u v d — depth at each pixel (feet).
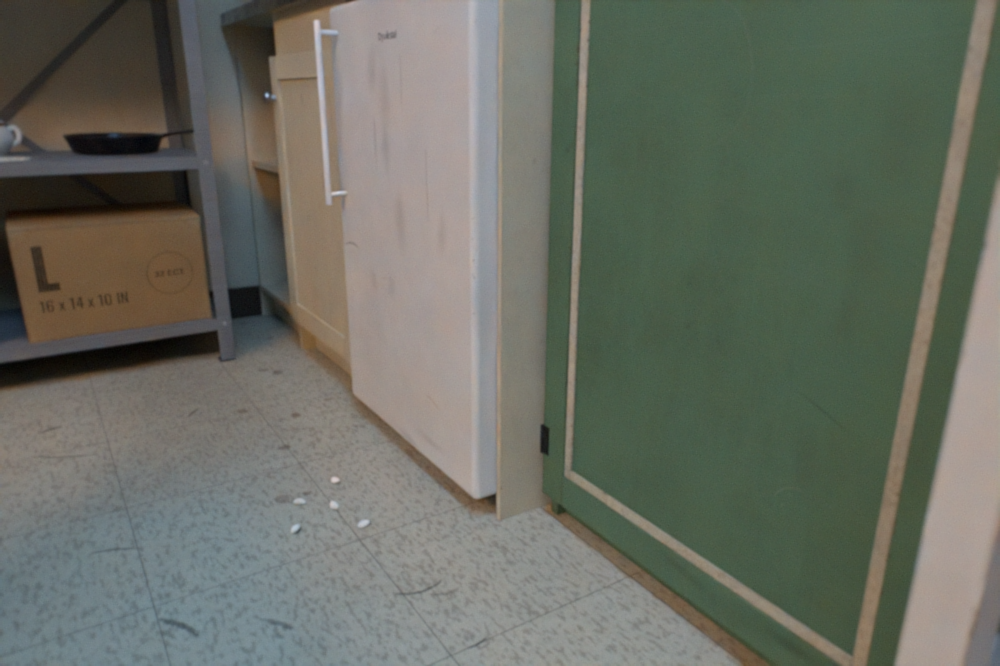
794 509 2.636
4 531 3.891
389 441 4.952
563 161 3.402
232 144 7.264
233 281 7.621
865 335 2.296
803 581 2.654
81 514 4.056
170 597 3.385
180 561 3.650
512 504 4.041
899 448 2.248
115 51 6.526
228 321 6.370
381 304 4.616
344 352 5.550
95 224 5.680
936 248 2.059
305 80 5.368
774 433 2.657
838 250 2.327
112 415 5.326
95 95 6.531
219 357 6.502
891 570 2.326
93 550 3.733
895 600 2.331
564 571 3.594
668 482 3.183
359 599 3.381
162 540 3.822
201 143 5.878
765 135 2.486
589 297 3.440
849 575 2.487
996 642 2.126
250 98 7.157
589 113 3.228
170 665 2.979
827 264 2.367
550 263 3.621
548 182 3.601
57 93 6.375
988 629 1.698
